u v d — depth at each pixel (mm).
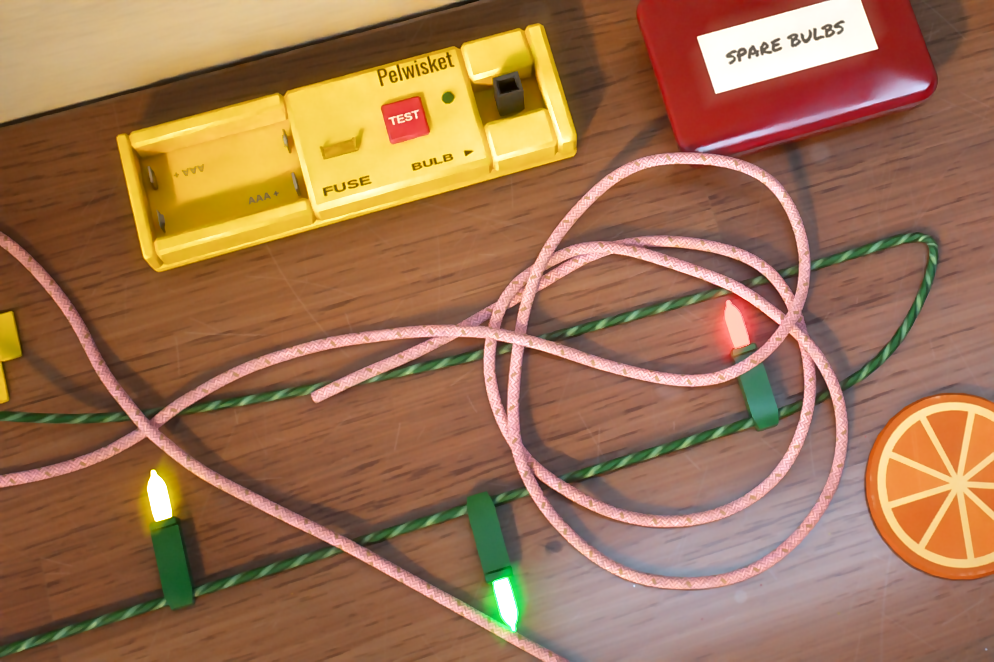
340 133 708
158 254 691
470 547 684
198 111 731
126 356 699
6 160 720
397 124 708
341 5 724
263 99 711
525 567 682
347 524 684
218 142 721
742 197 732
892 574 689
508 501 686
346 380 693
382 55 742
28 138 724
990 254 730
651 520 686
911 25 734
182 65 731
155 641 667
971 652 682
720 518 689
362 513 685
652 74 746
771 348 702
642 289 718
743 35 728
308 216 702
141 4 671
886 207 734
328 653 669
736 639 679
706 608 681
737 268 723
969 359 716
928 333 719
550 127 714
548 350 700
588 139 736
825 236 729
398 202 719
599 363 703
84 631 664
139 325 703
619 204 728
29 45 674
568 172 731
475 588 679
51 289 701
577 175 731
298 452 691
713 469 698
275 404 696
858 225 731
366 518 685
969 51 757
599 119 739
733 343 710
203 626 670
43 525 678
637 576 680
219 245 701
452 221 722
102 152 723
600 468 691
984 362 716
